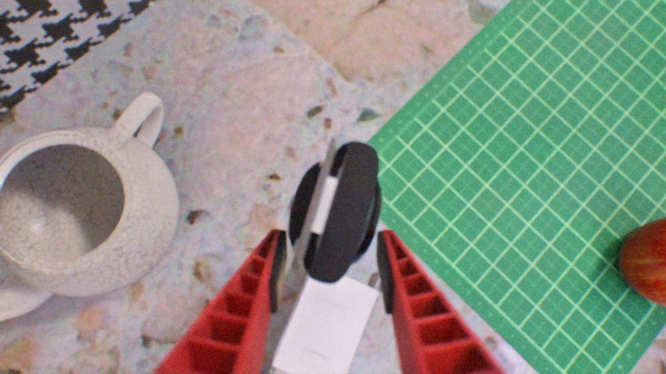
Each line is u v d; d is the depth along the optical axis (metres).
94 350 0.366
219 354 0.098
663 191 0.435
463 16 0.455
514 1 0.461
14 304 0.319
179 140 0.405
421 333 0.107
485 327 0.397
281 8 0.439
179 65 0.419
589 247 0.418
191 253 0.387
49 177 0.375
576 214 0.423
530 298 0.404
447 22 0.452
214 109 0.413
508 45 0.451
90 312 0.371
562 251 0.415
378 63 0.437
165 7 0.428
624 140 0.442
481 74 0.442
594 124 0.442
